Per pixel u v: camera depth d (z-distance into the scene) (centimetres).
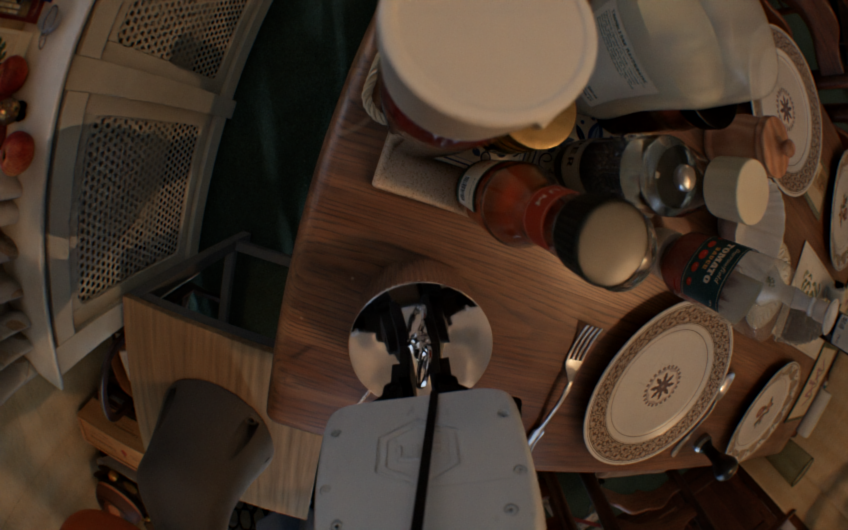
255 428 51.3
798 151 32.3
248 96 87.1
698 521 68.3
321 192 28.8
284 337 32.5
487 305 33.8
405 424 15.9
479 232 31.6
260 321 109.3
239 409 49.7
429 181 28.4
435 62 6.8
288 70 86.6
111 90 35.8
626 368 37.2
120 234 56.3
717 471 40.2
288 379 33.8
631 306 36.2
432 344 24.8
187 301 97.7
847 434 91.2
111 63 32.5
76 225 39.6
